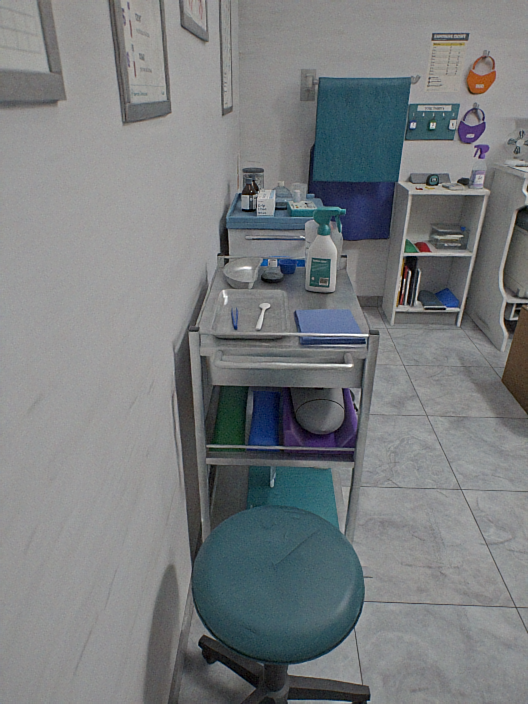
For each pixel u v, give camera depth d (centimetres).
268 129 309.1
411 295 326.4
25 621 48.2
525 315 244.1
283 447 129.1
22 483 47.0
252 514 110.1
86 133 61.1
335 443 132.9
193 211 141.5
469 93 296.4
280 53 290.2
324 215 137.8
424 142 309.6
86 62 60.7
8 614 45.1
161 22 95.7
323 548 101.8
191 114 135.2
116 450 75.3
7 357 43.9
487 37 283.2
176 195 116.9
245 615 89.0
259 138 311.7
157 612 105.7
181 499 131.5
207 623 91.6
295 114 304.7
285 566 98.0
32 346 48.4
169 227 109.8
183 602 138.0
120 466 77.5
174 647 126.0
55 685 55.5
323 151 291.3
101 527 69.3
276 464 130.7
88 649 65.4
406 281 326.0
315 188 315.6
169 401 113.5
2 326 43.0
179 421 126.3
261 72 295.0
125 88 73.0
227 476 172.0
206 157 165.6
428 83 294.6
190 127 134.0
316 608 90.2
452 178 318.8
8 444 44.4
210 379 123.3
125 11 73.6
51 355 52.6
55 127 52.5
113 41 70.3
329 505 158.5
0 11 40.7
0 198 42.3
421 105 299.1
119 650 79.1
